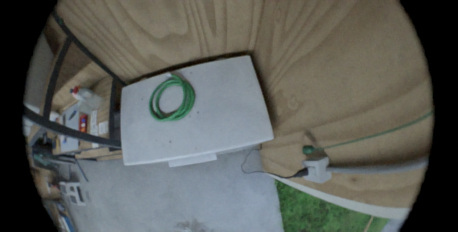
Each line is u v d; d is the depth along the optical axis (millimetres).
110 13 368
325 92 350
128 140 701
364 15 132
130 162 670
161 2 445
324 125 383
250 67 797
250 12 612
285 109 660
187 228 1284
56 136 620
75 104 697
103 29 424
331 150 358
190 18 582
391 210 86
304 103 481
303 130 523
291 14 384
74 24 268
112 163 1467
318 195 435
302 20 344
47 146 1064
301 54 419
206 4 524
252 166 1469
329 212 1187
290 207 1335
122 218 1264
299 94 503
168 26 589
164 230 1263
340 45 240
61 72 443
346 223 1132
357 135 246
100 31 423
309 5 281
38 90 156
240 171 1458
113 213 1271
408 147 88
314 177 393
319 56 333
